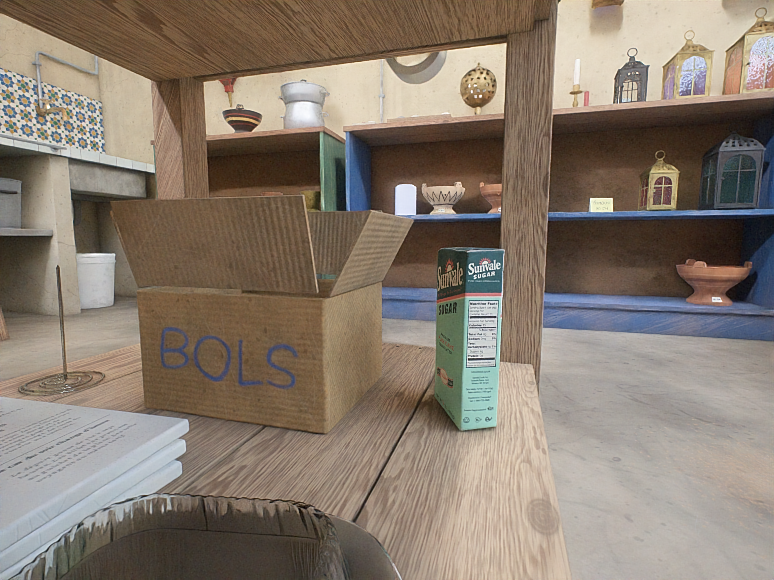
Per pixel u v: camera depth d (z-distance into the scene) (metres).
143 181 2.521
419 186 2.214
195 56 0.644
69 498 0.244
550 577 0.226
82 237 2.687
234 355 0.409
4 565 0.213
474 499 0.294
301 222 0.350
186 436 0.387
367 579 0.163
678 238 1.899
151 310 0.433
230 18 0.533
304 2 0.497
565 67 1.961
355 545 0.181
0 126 2.224
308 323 0.381
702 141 1.831
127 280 2.758
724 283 1.651
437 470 0.331
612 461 0.719
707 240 1.867
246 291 0.602
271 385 0.401
